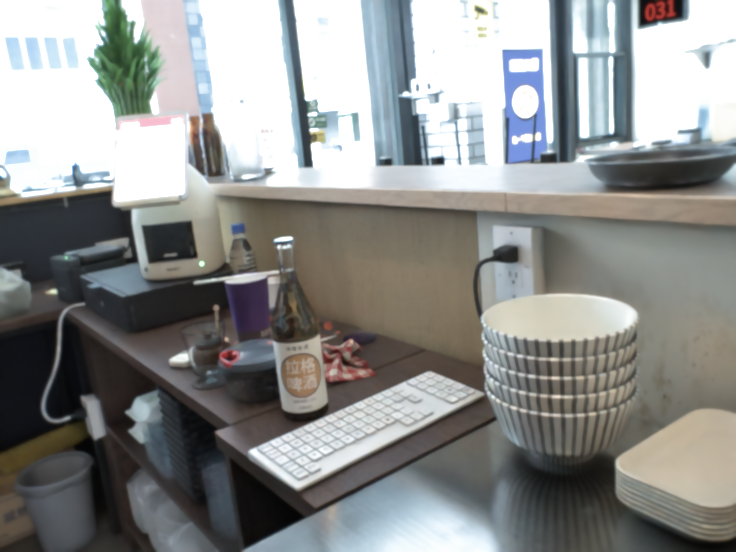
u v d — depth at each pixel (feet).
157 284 5.321
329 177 5.296
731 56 14.248
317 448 2.895
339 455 2.847
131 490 6.293
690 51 14.159
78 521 6.739
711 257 2.588
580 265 3.092
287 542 2.329
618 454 2.684
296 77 10.362
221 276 5.517
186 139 5.114
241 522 3.369
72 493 6.632
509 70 10.691
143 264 5.416
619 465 2.265
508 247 3.204
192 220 5.311
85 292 6.026
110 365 6.269
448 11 10.933
